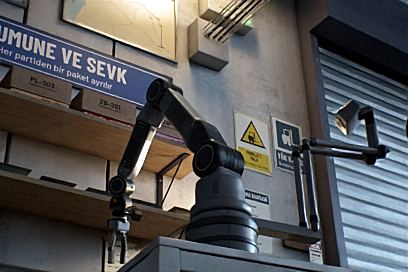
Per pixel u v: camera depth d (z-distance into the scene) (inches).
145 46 122.24
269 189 125.09
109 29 118.97
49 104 93.66
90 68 112.40
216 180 61.64
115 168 107.24
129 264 48.22
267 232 62.51
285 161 130.71
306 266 49.52
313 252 120.81
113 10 121.51
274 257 48.48
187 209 101.11
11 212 93.97
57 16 113.77
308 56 146.30
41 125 97.60
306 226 65.83
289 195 127.47
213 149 63.35
